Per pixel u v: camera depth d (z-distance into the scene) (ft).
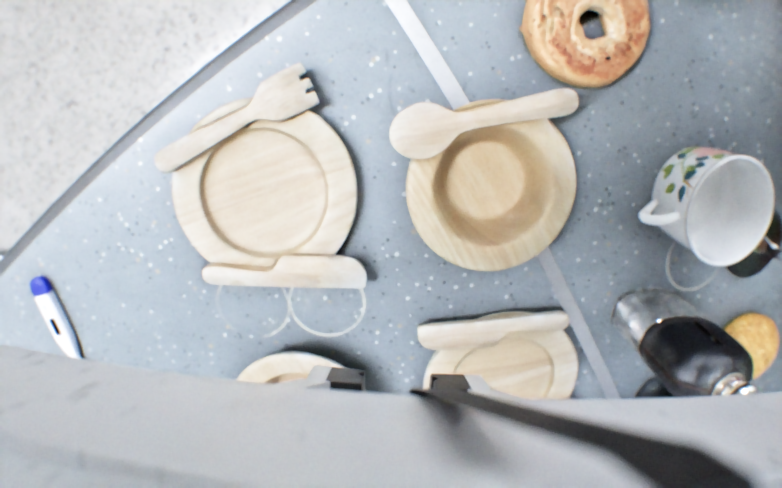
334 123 1.006
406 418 0.229
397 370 1.252
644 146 1.042
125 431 0.179
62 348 1.168
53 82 3.583
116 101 3.696
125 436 0.175
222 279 1.069
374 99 0.990
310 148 0.986
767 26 0.923
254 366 1.116
